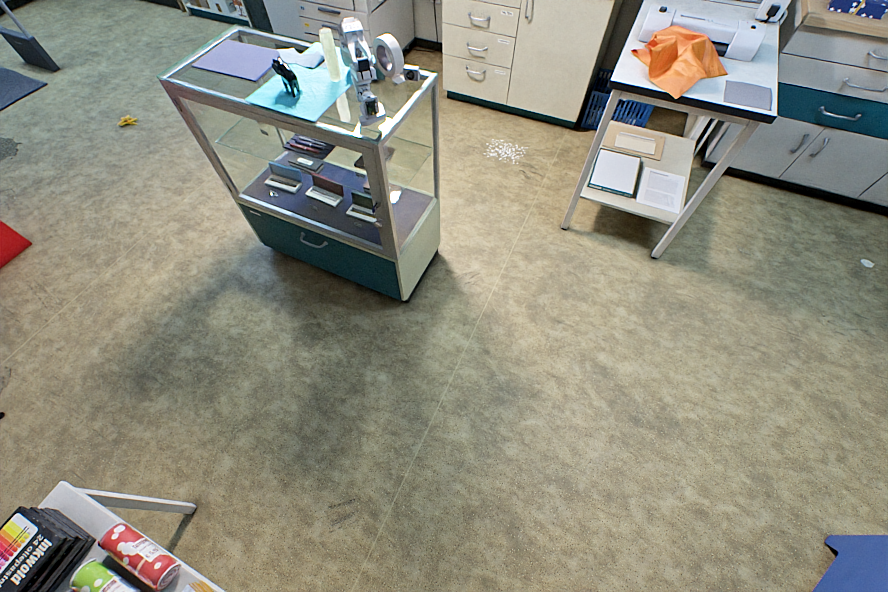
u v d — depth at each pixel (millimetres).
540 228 2270
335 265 1947
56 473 1612
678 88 1448
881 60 1750
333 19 2753
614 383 1771
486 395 1753
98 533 952
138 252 2231
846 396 1720
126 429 1702
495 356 1851
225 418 1720
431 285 2073
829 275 2060
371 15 2675
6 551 847
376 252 1666
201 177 2558
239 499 1549
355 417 1711
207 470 1608
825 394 1727
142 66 3314
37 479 1601
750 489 1534
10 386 1817
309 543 1465
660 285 2046
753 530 1461
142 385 1808
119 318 2001
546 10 2210
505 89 2677
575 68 2381
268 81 1333
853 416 1674
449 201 2400
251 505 1536
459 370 1818
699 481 1552
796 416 1679
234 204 2421
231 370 1839
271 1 3097
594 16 2134
